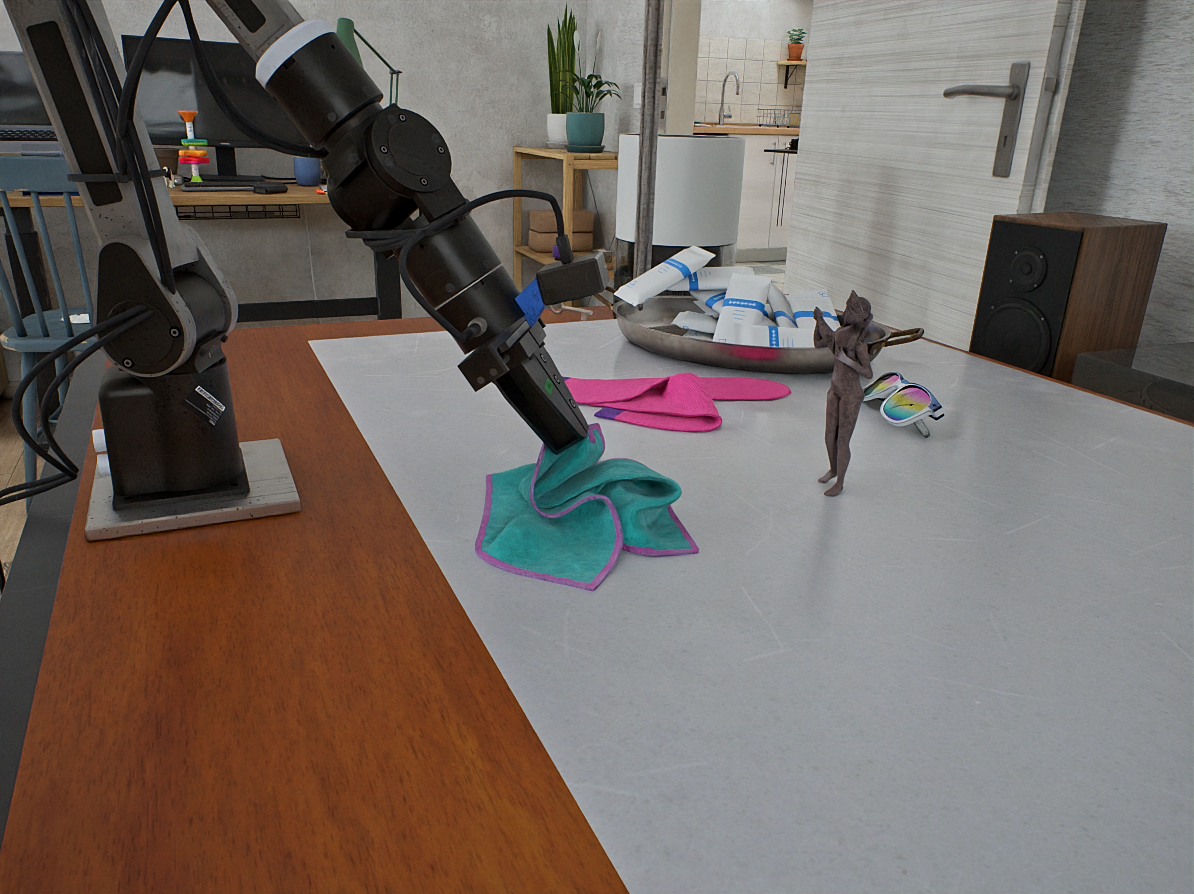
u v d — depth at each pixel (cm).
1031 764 42.1
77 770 40.0
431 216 57.9
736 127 603.4
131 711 43.9
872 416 90.2
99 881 34.4
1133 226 129.9
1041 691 47.5
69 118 56.6
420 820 37.8
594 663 48.7
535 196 56.8
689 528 64.8
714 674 48.1
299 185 293.0
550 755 41.7
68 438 79.1
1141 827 38.5
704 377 100.6
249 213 310.4
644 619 53.1
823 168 212.2
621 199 170.9
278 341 111.6
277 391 92.5
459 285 59.2
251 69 291.8
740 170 168.0
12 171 198.2
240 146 296.9
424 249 58.7
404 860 35.8
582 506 64.3
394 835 37.0
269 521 64.1
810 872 35.7
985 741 43.5
